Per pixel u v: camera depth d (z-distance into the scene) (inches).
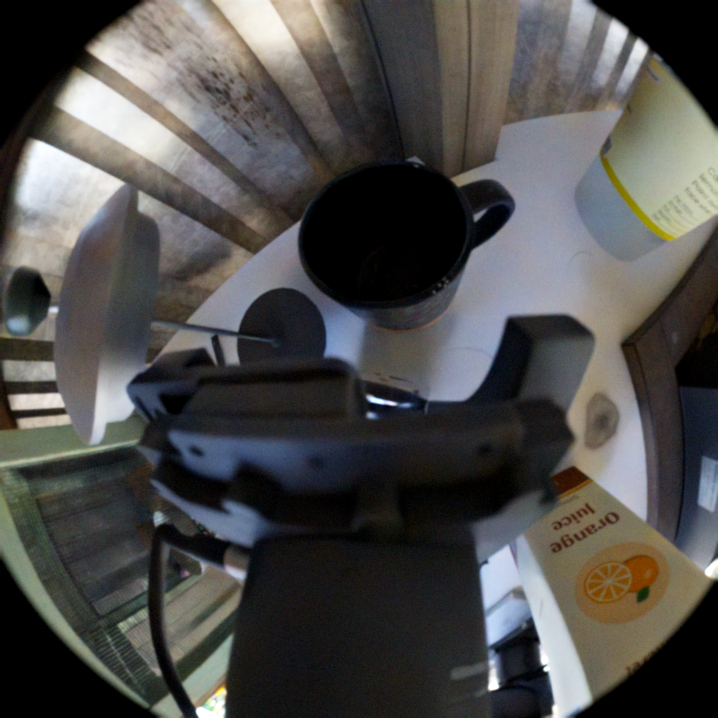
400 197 5.12
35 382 5.14
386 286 7.47
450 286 3.87
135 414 18.93
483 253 6.96
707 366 2.57
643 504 4.37
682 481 3.13
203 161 5.84
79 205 2.96
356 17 2.18
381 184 4.67
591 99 5.24
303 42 2.97
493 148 6.13
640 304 5.18
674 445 3.63
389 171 4.20
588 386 5.87
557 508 4.43
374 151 8.48
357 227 6.07
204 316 9.77
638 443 4.95
